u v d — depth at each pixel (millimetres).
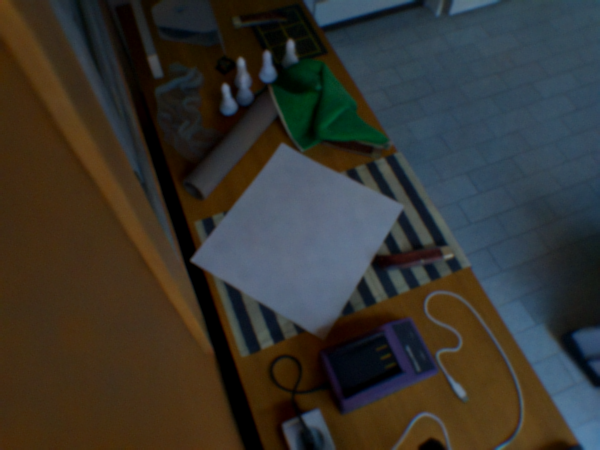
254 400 728
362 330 780
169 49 1083
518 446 700
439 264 835
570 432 709
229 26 1120
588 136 1941
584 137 1938
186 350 456
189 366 436
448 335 777
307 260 837
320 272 826
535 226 1743
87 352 168
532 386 740
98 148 264
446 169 1860
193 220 875
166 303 430
